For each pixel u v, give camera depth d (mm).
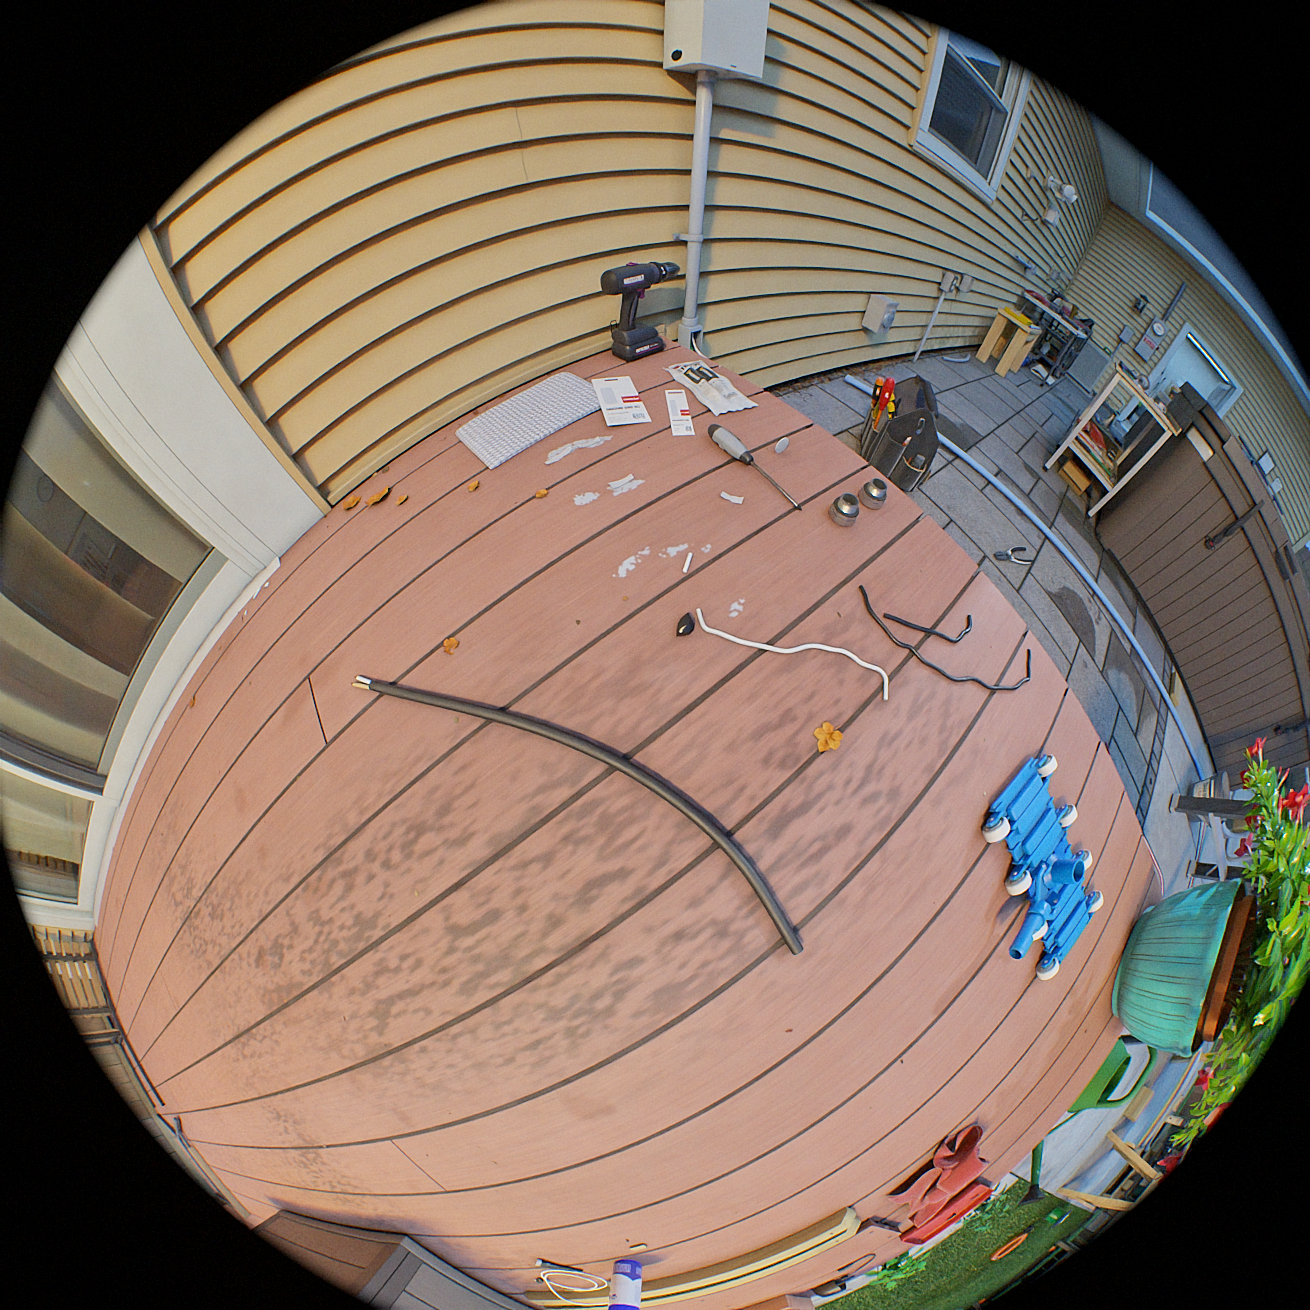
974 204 554
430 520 573
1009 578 1077
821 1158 253
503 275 459
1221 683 693
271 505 466
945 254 882
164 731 406
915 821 433
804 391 1358
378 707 463
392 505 590
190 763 395
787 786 449
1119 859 387
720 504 585
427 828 415
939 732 472
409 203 213
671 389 699
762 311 904
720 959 379
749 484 602
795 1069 322
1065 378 2343
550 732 447
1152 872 364
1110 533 1135
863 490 585
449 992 343
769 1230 179
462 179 225
